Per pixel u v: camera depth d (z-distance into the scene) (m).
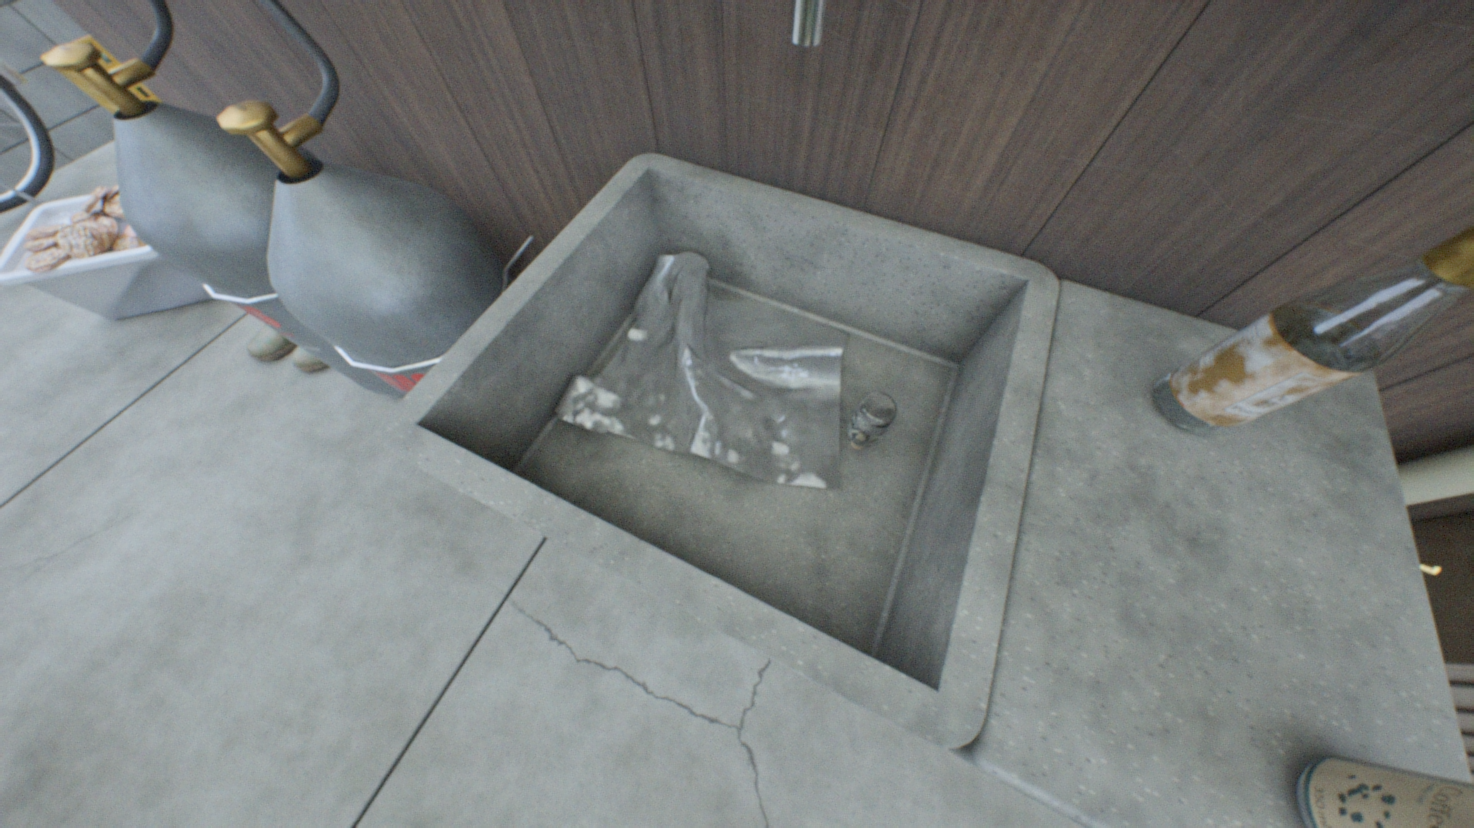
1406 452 0.466
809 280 0.584
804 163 0.496
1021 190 0.421
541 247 0.895
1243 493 0.347
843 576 0.469
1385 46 0.268
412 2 0.549
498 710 0.911
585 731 0.892
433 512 1.112
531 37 0.516
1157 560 0.324
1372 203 0.325
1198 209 0.374
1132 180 0.377
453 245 0.703
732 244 0.592
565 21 0.482
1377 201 0.324
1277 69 0.294
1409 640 0.298
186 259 0.752
